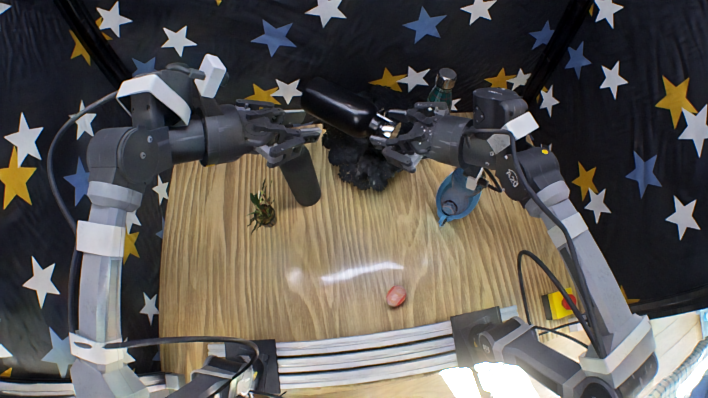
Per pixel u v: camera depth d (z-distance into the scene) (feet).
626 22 1.240
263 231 2.384
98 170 0.622
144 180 0.727
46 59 0.889
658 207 1.338
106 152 0.614
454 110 2.887
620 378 0.595
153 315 1.973
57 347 0.903
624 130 1.564
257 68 2.055
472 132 1.070
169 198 2.492
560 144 2.355
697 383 1.586
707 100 0.804
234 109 1.033
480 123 1.119
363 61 2.175
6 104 0.642
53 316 0.944
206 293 2.157
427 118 1.430
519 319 1.570
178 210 2.444
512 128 0.975
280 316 2.114
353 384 1.924
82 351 0.511
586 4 1.507
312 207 2.477
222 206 2.468
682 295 1.034
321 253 2.321
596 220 1.995
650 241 1.422
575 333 4.636
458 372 4.455
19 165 0.801
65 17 0.932
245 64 1.991
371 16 1.787
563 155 2.338
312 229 2.400
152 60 1.687
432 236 2.390
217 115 0.972
